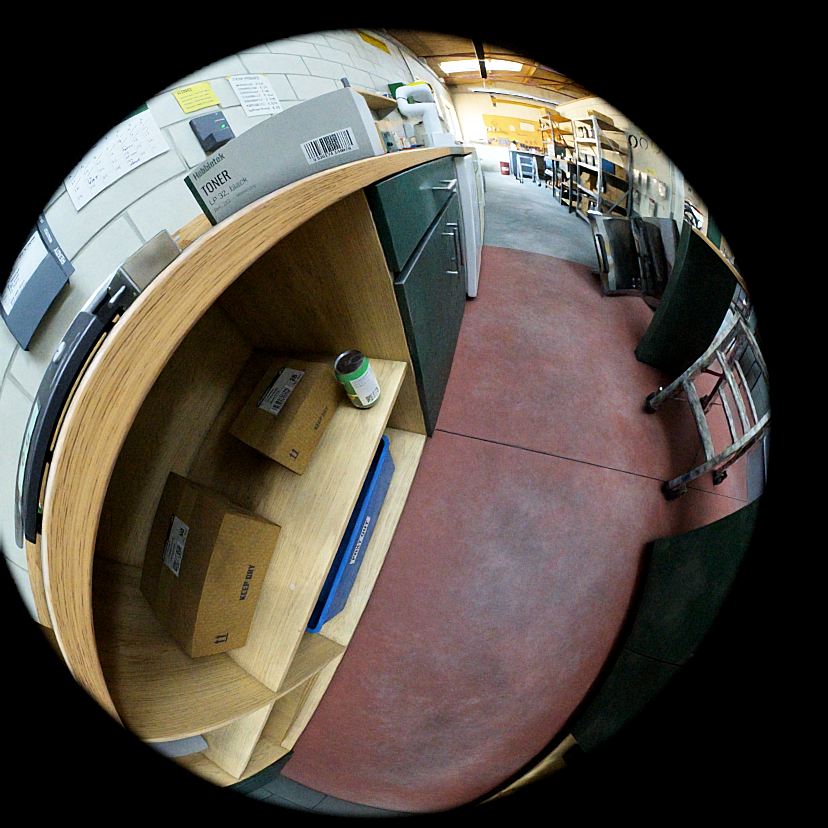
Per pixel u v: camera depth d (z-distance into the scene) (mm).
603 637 372
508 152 3169
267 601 365
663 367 696
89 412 58
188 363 522
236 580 321
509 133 2525
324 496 443
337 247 325
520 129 2207
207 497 346
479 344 1118
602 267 916
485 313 1208
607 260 844
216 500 367
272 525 408
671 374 676
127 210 187
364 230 285
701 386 537
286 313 518
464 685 477
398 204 277
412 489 890
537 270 1307
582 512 657
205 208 259
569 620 483
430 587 707
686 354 508
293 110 120
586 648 382
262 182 237
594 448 739
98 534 285
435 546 772
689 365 526
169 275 81
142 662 121
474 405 979
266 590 377
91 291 211
